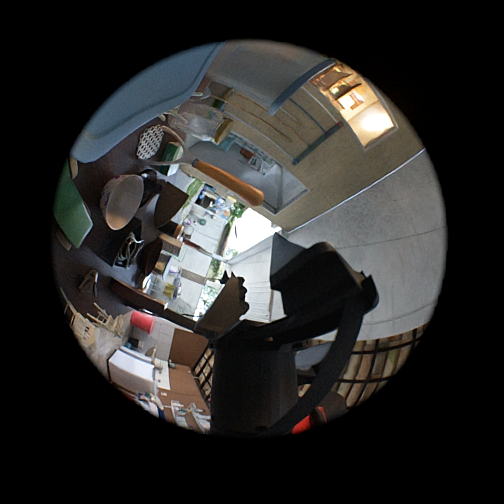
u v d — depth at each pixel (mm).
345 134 855
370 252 1060
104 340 515
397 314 453
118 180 96
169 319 369
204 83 118
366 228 1204
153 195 299
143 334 2061
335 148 1067
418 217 470
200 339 2965
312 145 1138
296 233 2502
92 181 64
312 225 2185
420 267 371
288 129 1066
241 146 3068
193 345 2753
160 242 483
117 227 133
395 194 823
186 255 5204
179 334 2704
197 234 5882
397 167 729
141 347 1663
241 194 224
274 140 1230
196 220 6118
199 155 1800
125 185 140
